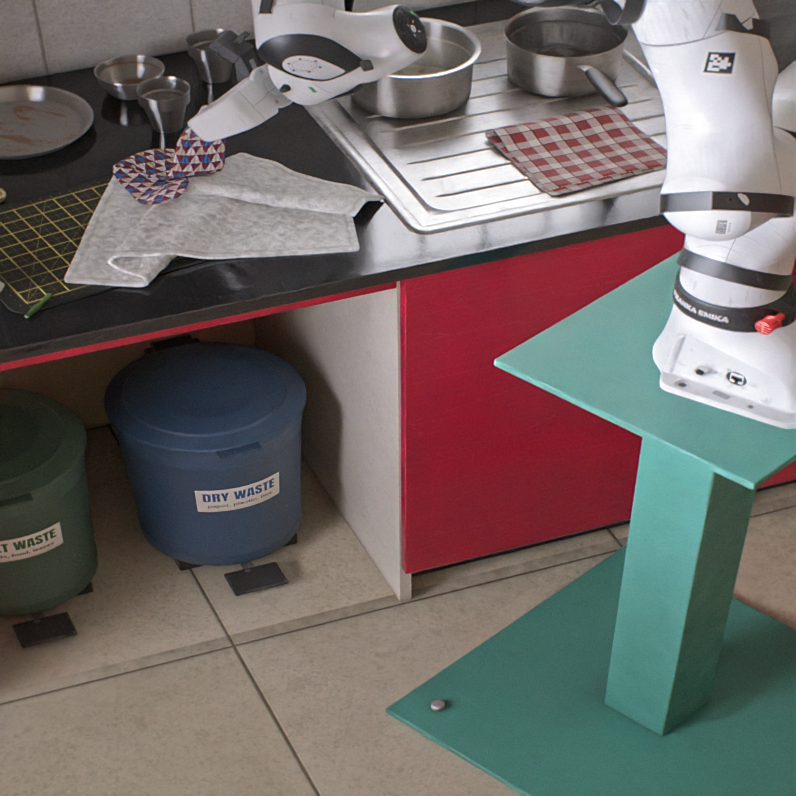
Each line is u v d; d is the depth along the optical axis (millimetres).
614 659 2793
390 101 2673
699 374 2215
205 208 2501
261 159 2603
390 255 2453
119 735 2872
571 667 2950
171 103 2615
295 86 2326
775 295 2155
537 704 2895
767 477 2139
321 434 3154
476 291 2541
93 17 2740
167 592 3092
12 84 2771
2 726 2886
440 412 2709
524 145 2629
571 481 2940
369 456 2930
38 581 2962
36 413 2880
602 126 2659
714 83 1942
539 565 3131
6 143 2654
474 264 2471
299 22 2196
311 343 3009
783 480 3132
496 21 2895
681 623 2620
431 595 3082
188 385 2920
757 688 2916
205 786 2799
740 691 2912
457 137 2664
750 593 3080
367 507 3049
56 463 2813
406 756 2838
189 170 2532
